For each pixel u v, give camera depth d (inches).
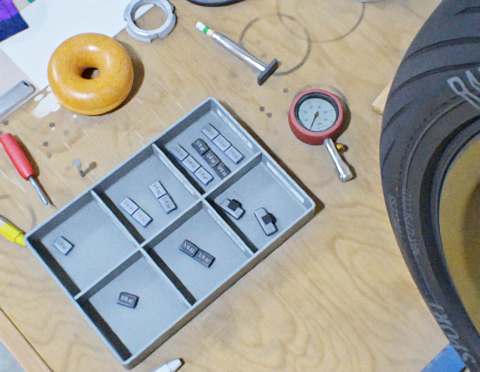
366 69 37.74
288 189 35.34
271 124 36.75
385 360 32.74
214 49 38.25
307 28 38.61
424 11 38.85
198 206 34.60
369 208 35.17
